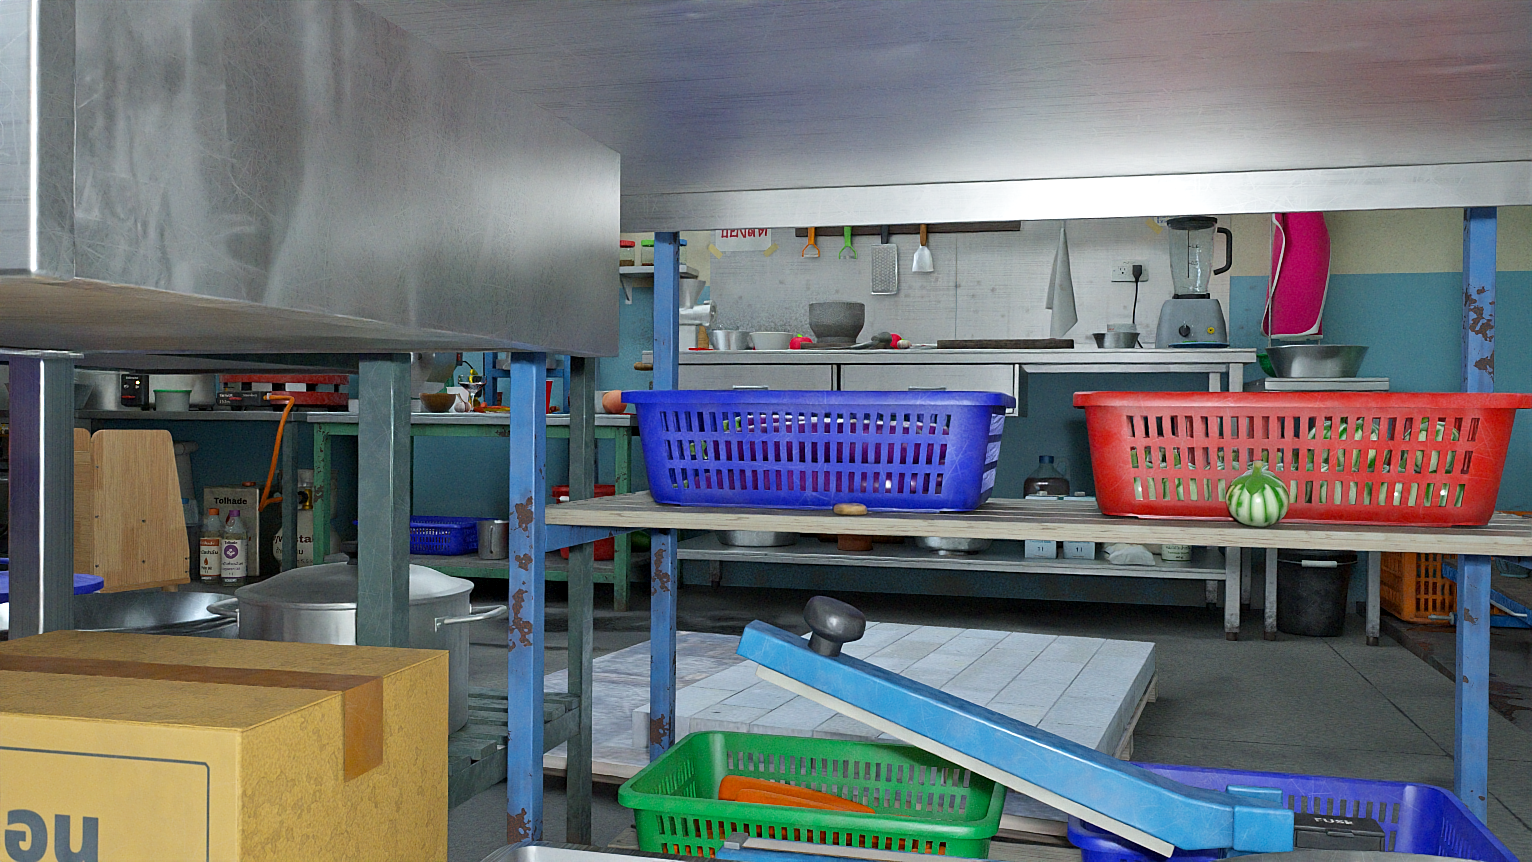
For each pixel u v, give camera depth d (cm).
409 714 90.4
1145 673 255.0
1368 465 104.2
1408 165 86.8
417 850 91.8
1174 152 83.7
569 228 77.6
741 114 74.5
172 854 72.6
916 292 435.9
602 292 83.0
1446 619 322.8
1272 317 400.9
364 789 84.3
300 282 51.2
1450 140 79.4
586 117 75.6
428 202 61.0
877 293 436.3
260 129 48.6
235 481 506.2
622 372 463.9
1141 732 242.8
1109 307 419.7
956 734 85.7
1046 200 93.0
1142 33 58.4
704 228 99.7
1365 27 57.2
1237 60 62.5
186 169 44.7
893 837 110.9
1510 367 389.9
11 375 108.9
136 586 352.9
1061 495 400.4
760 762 197.1
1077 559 370.0
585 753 162.9
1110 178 91.8
